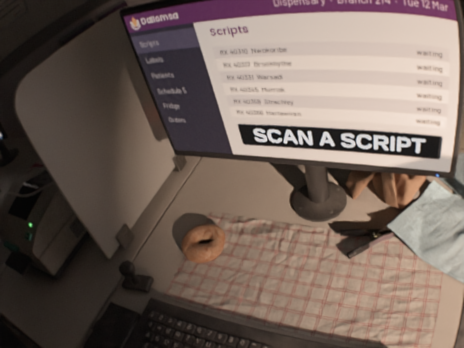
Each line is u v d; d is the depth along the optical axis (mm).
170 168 903
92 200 682
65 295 707
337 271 614
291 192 786
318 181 685
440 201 658
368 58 433
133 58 743
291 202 764
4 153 1248
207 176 893
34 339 625
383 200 700
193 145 670
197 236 723
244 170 877
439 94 420
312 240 677
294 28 446
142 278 685
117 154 734
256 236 718
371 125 498
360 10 394
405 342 478
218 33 494
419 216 644
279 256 669
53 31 3078
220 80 549
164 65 569
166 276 695
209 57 527
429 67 403
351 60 445
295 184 801
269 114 557
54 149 589
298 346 510
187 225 786
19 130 2933
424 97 433
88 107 650
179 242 754
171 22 508
